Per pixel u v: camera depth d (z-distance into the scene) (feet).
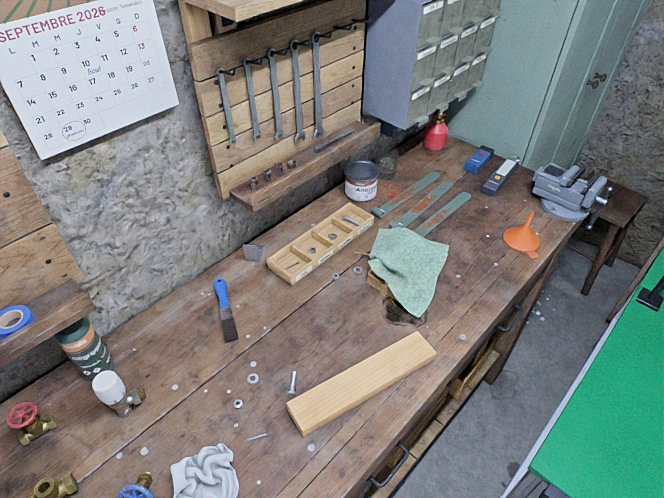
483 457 5.702
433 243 4.233
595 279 7.818
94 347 3.079
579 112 5.926
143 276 3.580
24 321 2.595
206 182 3.603
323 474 2.822
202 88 2.946
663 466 3.290
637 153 7.053
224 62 2.972
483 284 3.929
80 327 2.944
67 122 2.532
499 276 4.012
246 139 3.443
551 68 4.570
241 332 3.566
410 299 3.694
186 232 3.694
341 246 4.196
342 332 3.570
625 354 3.956
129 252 3.379
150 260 3.564
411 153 5.360
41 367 3.284
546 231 4.410
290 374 3.309
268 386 3.241
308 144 4.009
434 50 3.916
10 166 2.335
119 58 2.574
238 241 4.208
